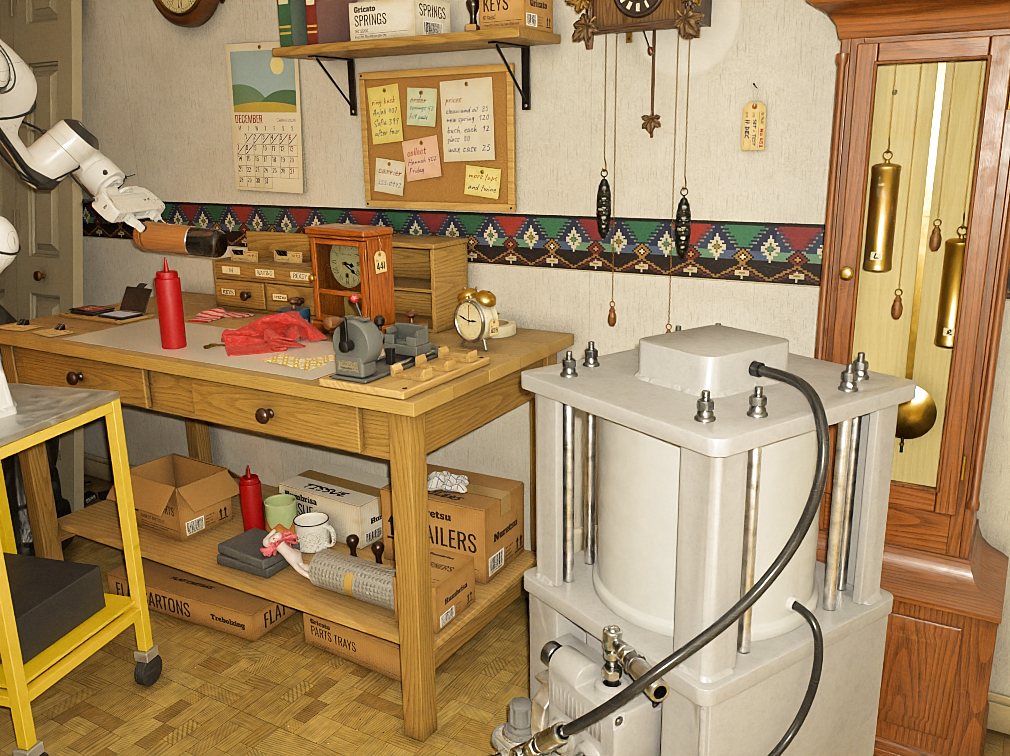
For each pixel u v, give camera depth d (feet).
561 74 6.618
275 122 8.131
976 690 5.291
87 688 6.727
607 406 4.126
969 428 5.098
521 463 7.632
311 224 8.225
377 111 7.505
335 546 7.589
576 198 6.790
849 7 4.843
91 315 7.956
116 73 9.105
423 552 5.775
